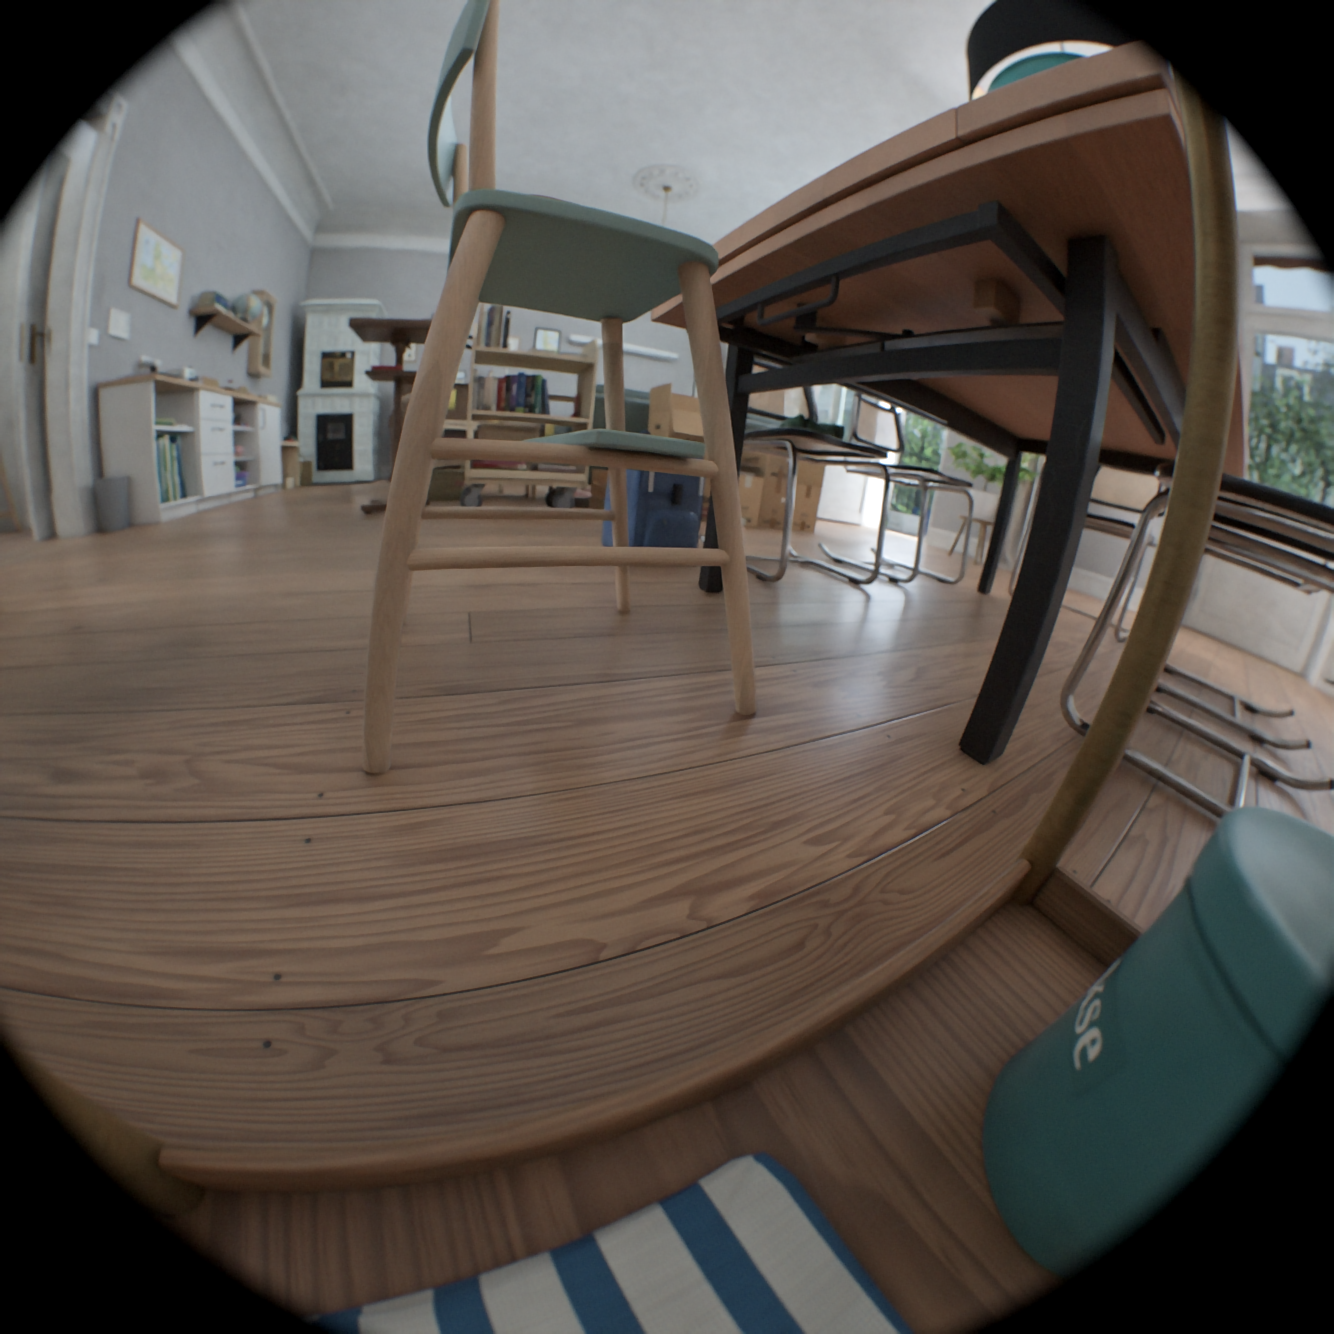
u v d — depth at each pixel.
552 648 0.722
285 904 0.238
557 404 5.644
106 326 1.179
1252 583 1.666
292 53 1.201
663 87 2.074
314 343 3.778
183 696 0.428
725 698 0.622
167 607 0.678
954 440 3.567
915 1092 0.109
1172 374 0.463
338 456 4.293
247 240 2.300
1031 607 0.435
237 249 2.205
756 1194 0.078
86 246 0.836
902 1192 0.076
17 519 1.409
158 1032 0.125
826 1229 0.066
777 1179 0.082
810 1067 0.124
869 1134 0.098
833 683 0.704
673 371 6.053
